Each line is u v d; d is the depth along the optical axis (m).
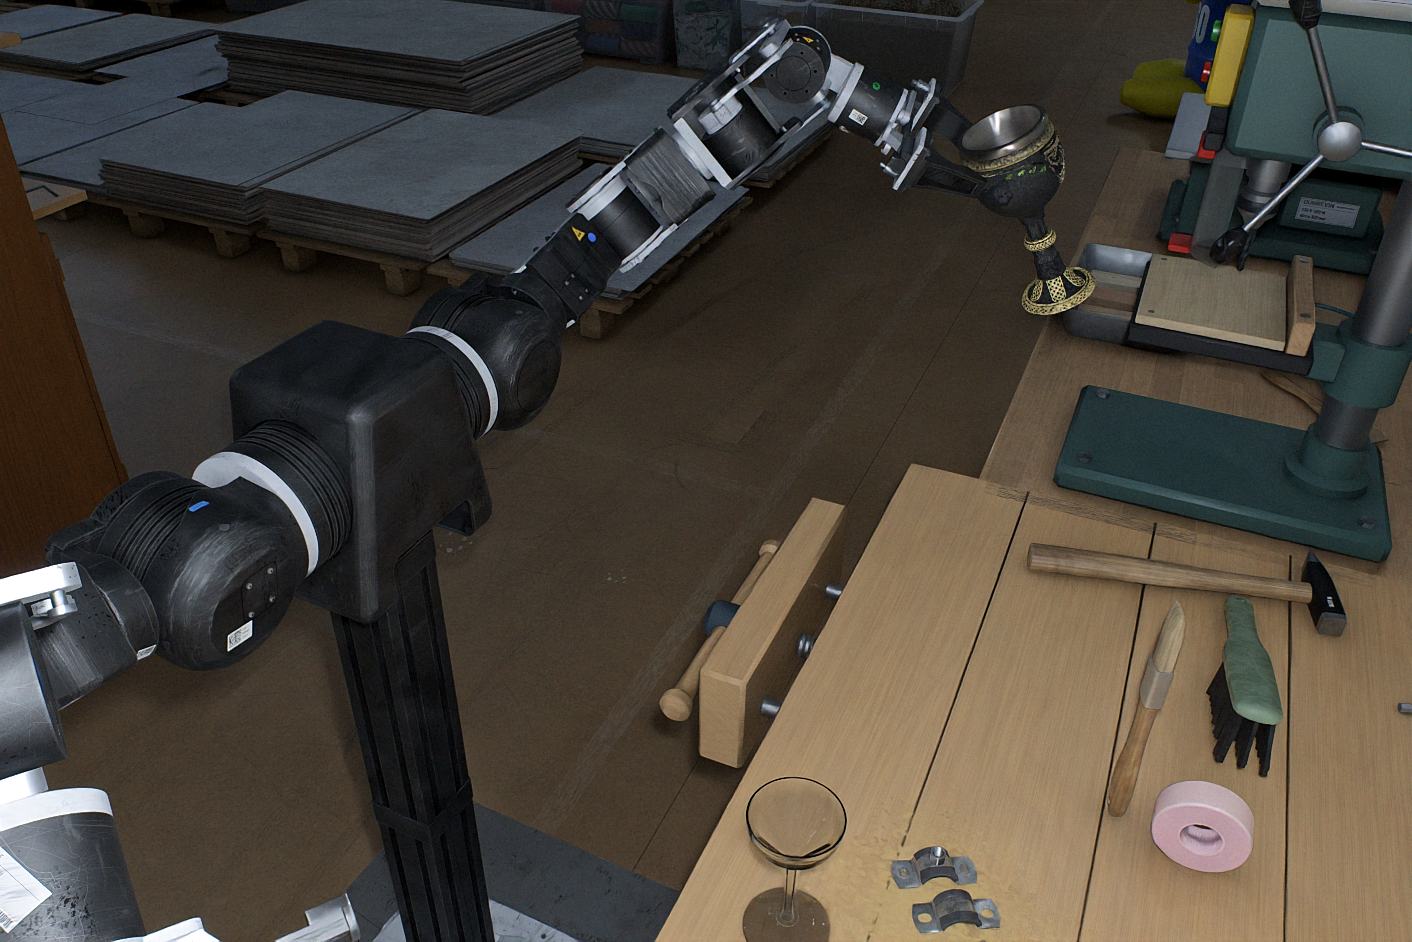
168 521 0.644
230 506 0.659
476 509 0.851
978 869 0.829
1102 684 0.993
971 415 3.135
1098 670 1.008
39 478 2.335
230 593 0.642
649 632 2.367
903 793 0.888
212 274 3.839
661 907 1.282
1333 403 1.326
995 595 1.093
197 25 6.140
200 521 0.641
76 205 4.239
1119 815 0.861
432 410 0.767
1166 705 0.972
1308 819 0.871
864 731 0.942
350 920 0.367
